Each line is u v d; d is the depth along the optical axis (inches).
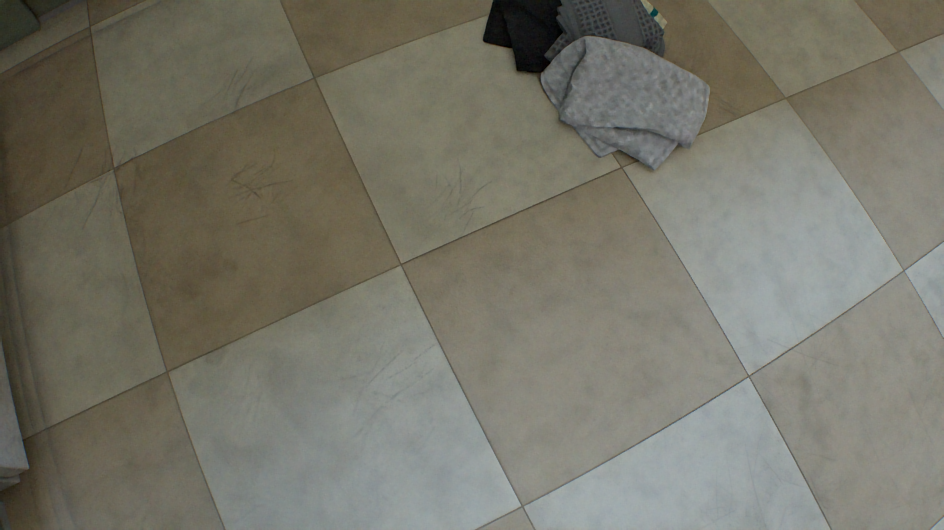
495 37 31.11
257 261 26.37
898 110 31.63
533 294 26.47
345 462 23.59
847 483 24.02
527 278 26.71
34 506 21.78
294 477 23.25
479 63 30.69
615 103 28.79
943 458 24.48
